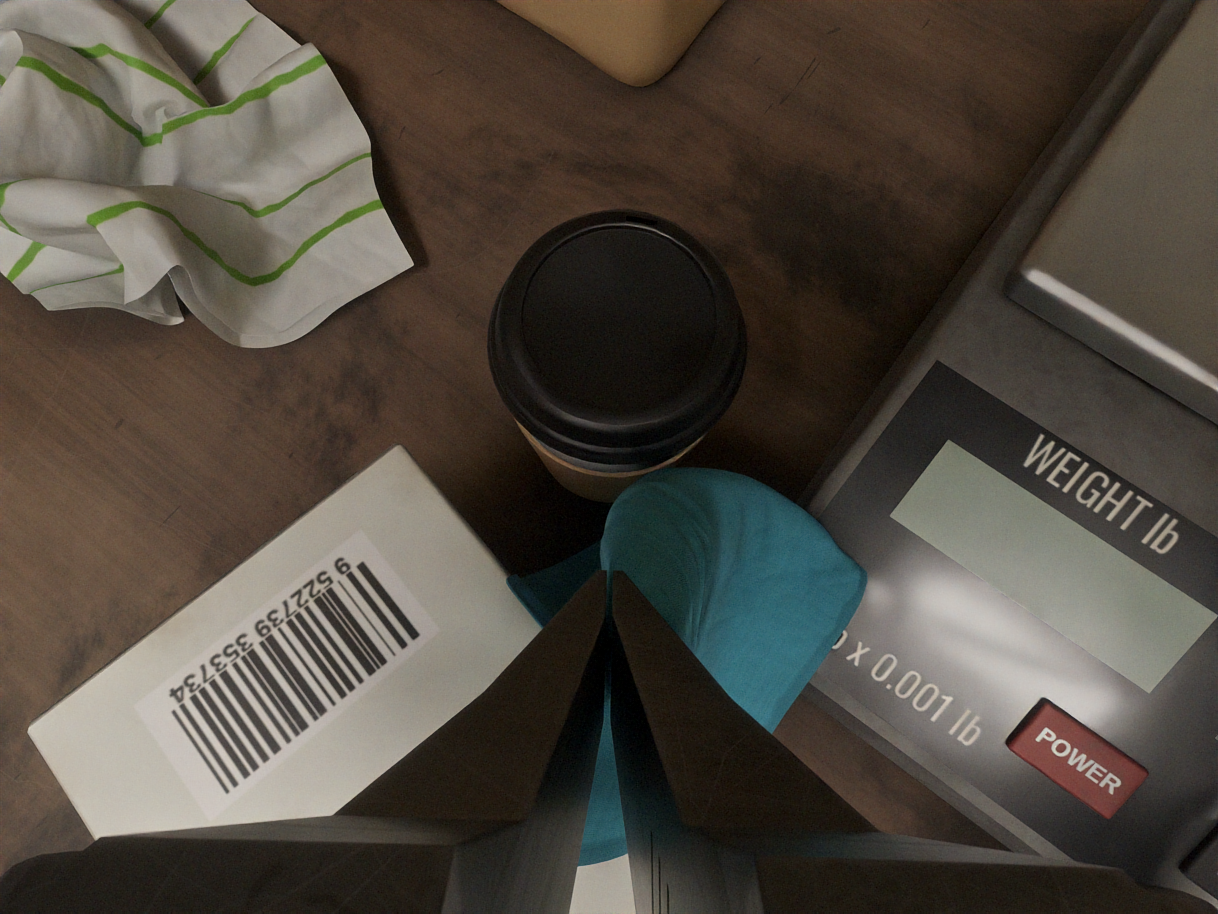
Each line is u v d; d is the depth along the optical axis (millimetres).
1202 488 212
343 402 304
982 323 225
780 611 228
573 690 89
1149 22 260
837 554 225
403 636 183
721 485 201
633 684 93
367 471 193
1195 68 213
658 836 81
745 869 51
